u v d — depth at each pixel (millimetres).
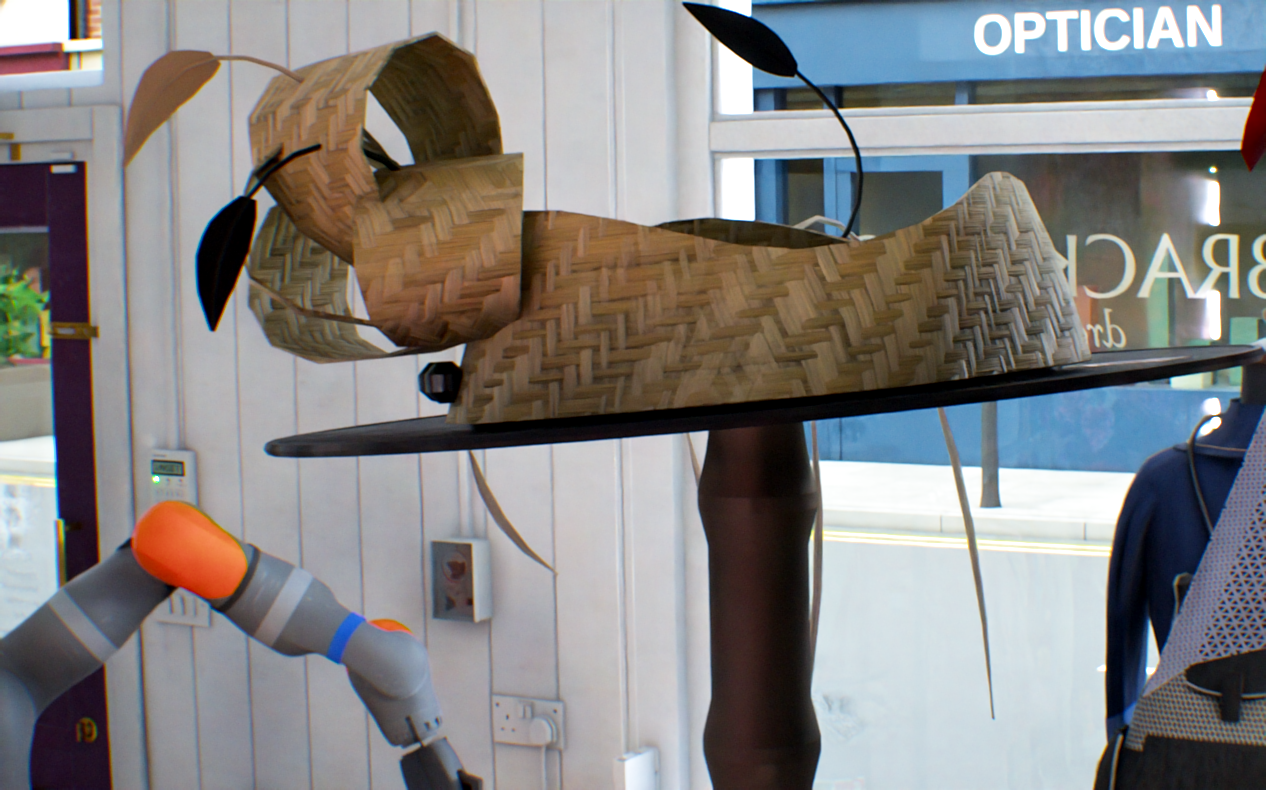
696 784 3951
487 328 536
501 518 698
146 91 537
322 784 4288
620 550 3955
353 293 4194
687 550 3934
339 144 534
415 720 3686
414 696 3691
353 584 4225
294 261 610
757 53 659
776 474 578
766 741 580
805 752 584
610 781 3990
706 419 465
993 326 541
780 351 512
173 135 4372
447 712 4143
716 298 520
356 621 3662
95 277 4479
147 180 4409
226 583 3613
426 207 533
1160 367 499
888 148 3742
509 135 4015
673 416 518
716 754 584
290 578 3674
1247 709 2740
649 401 518
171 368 4387
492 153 568
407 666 3659
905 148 3728
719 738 584
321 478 4246
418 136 585
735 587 581
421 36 541
